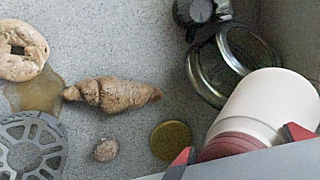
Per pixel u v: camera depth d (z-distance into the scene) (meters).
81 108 0.514
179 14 0.481
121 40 0.503
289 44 0.470
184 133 0.552
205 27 0.529
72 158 0.531
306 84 0.210
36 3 0.464
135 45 0.510
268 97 0.180
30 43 0.450
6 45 0.452
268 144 0.150
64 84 0.499
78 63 0.496
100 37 0.495
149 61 0.521
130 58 0.513
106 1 0.484
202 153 0.150
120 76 0.516
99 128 0.529
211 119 0.572
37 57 0.458
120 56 0.508
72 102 0.509
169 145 0.552
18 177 0.518
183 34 0.523
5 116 0.491
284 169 0.090
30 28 0.450
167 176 0.108
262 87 0.193
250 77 0.220
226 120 0.167
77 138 0.524
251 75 0.225
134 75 0.521
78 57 0.494
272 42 0.511
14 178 0.473
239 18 0.538
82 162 0.536
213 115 0.571
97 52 0.499
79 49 0.492
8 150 0.462
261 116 0.161
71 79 0.500
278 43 0.496
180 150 0.558
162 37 0.516
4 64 0.448
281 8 0.482
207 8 0.467
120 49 0.506
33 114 0.480
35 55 0.457
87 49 0.494
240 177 0.095
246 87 0.201
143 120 0.543
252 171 0.095
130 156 0.553
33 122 0.460
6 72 0.447
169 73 0.533
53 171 0.484
